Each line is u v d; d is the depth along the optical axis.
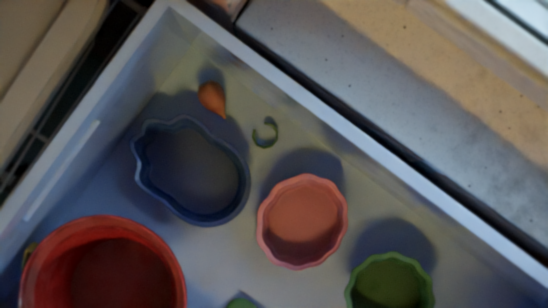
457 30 1.002
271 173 1.256
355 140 1.004
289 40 1.102
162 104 1.259
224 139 1.257
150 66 1.123
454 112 1.100
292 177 1.256
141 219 1.254
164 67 1.200
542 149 1.099
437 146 1.099
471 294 1.251
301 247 1.251
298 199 1.253
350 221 1.254
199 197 1.253
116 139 1.226
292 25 1.103
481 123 1.100
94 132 1.086
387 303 1.249
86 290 1.249
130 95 1.129
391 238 1.254
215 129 1.258
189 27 1.068
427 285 1.210
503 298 1.251
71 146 1.031
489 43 0.991
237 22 1.103
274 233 1.252
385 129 1.100
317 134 1.187
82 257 1.250
